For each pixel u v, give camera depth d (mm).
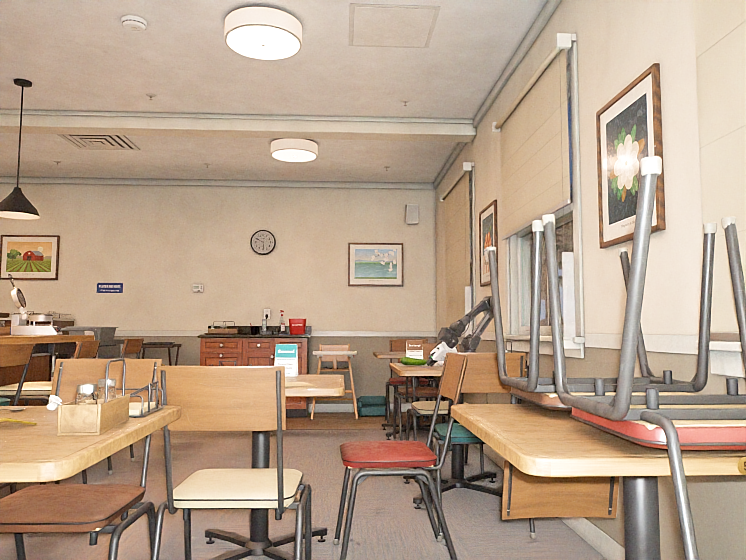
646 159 935
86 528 1628
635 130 2338
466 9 3403
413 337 7284
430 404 4060
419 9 3391
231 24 3391
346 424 6245
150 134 5189
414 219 7248
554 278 1366
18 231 7139
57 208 7184
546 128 3274
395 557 2594
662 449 1104
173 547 2706
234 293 7213
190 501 1848
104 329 6550
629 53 2418
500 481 3904
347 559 2570
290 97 4697
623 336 1006
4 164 6629
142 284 7165
